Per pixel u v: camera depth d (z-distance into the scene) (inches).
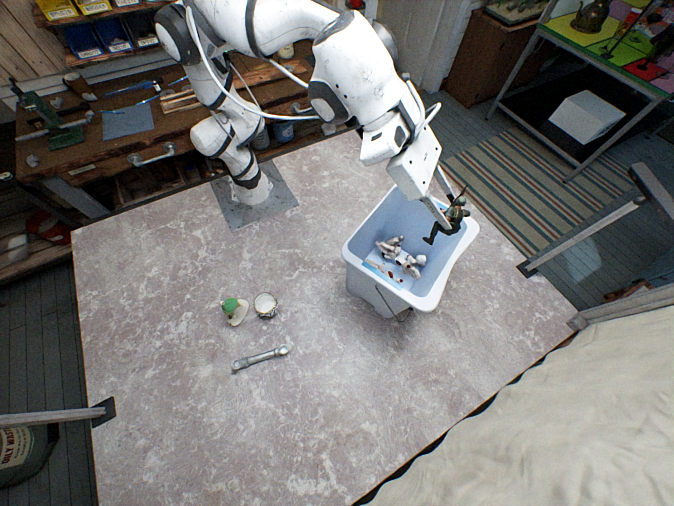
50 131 48.72
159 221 44.40
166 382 33.12
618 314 32.70
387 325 37.14
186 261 41.04
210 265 40.82
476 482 20.66
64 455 55.68
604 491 13.58
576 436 18.65
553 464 17.14
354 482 28.99
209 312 37.39
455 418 32.05
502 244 43.90
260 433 30.87
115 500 27.82
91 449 56.26
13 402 59.92
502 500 17.38
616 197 93.03
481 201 90.68
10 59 51.39
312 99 17.92
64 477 54.00
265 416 31.68
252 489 28.50
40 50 52.39
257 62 66.30
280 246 42.70
